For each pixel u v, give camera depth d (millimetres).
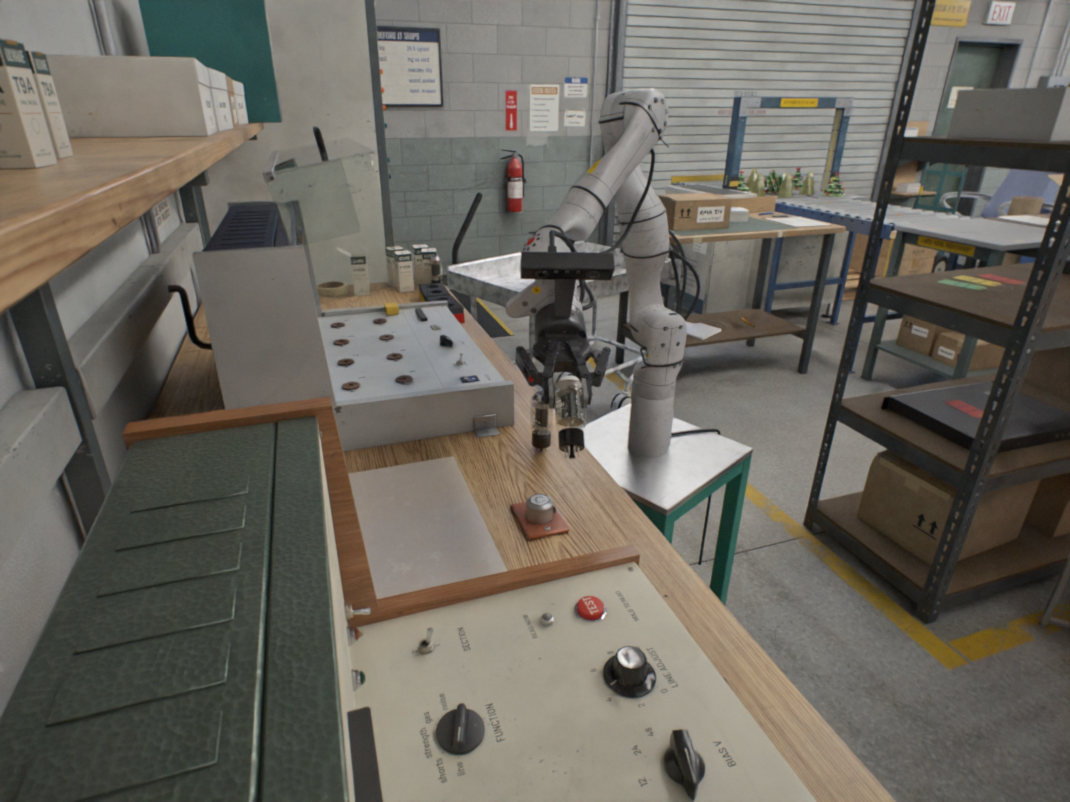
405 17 4598
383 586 750
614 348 4046
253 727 241
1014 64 6523
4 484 564
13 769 225
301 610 297
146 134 730
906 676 1706
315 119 1916
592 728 486
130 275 1217
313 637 282
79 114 701
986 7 6160
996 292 1813
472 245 5426
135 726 241
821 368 3735
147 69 707
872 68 5935
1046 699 1639
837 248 4389
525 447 1060
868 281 1916
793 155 6027
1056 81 6666
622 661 519
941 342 3230
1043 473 1768
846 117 4321
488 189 5283
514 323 4518
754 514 2388
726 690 518
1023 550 2040
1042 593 1999
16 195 236
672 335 1262
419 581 758
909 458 1862
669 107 5453
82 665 268
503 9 4786
